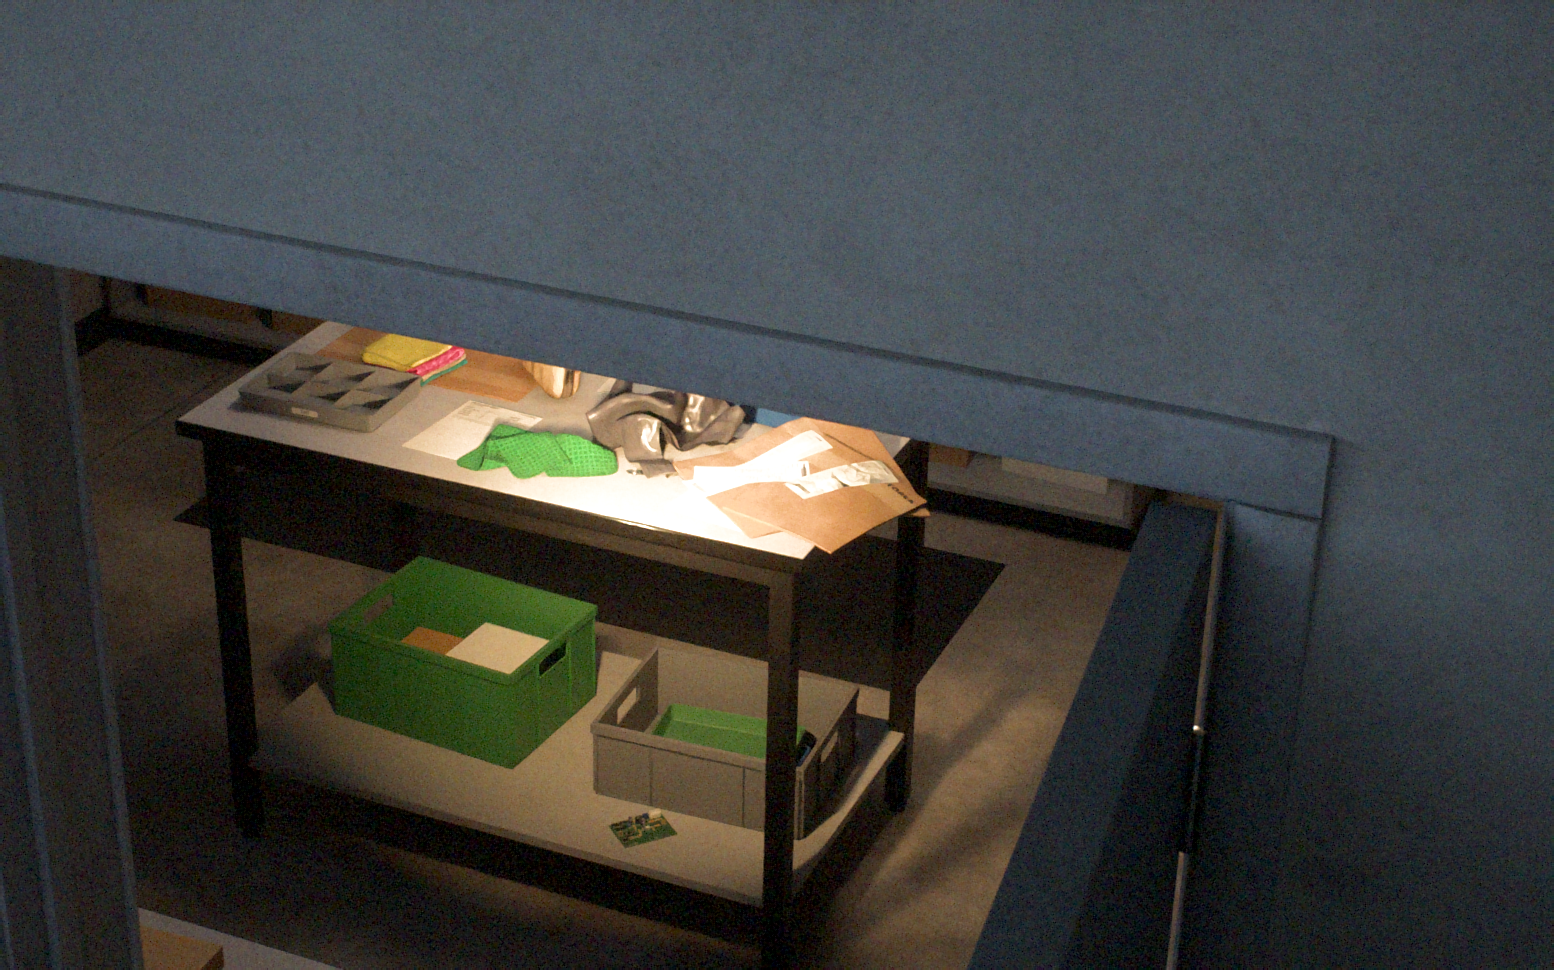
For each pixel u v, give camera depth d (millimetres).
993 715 5192
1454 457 1460
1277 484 1497
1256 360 1484
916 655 4737
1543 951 1569
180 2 1685
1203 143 1443
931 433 1578
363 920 4536
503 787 4599
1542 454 1439
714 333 1608
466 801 4556
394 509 5056
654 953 4469
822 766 4524
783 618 4055
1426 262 1420
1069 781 1263
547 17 1579
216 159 1726
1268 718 1563
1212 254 1468
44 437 2057
